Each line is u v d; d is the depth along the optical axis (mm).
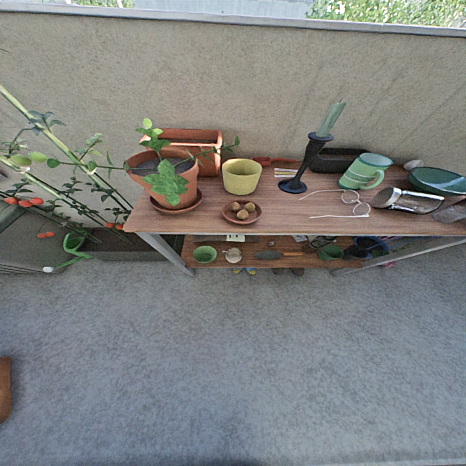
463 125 513
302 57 369
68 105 453
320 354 804
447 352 827
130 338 819
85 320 862
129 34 335
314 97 440
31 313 875
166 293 966
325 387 728
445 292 1030
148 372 740
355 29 326
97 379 719
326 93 432
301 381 738
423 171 532
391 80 408
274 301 958
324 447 621
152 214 412
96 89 420
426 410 693
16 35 335
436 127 518
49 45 349
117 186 762
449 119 496
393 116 486
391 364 789
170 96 435
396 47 355
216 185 501
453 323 915
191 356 782
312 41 346
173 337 828
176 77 399
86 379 718
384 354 813
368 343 840
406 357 808
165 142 368
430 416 682
